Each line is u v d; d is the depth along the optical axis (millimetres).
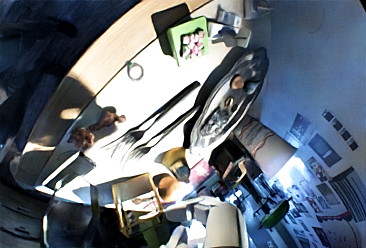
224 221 96
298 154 516
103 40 115
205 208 139
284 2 207
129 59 142
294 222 891
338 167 271
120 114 180
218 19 153
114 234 1395
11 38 103
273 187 1054
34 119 635
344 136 214
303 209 649
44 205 992
